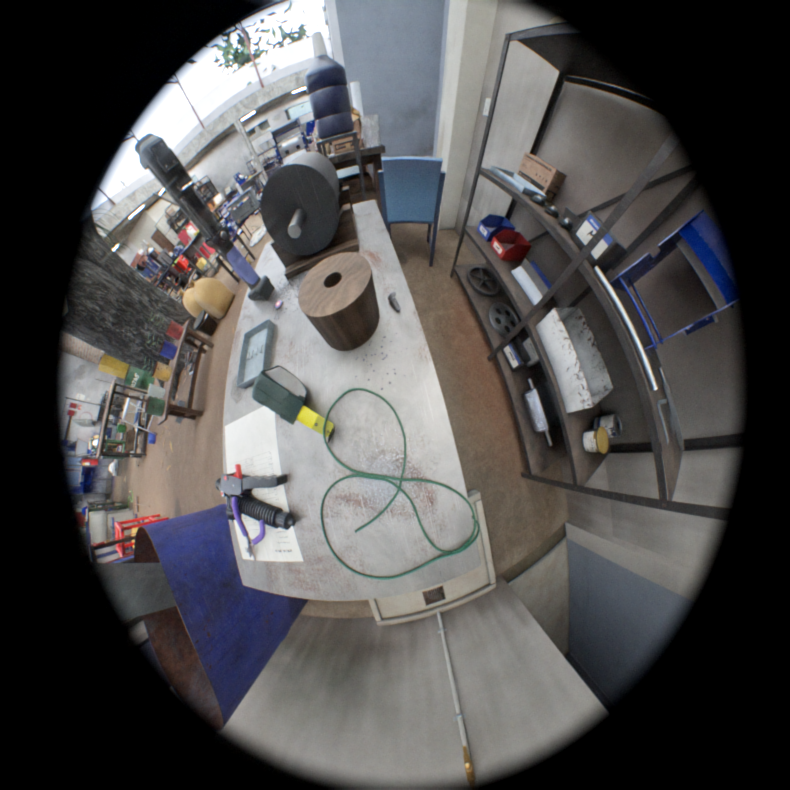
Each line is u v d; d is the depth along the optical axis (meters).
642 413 0.284
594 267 0.277
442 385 1.061
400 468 0.201
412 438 0.212
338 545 0.171
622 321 0.225
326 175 0.186
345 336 0.213
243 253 1.856
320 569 0.157
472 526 0.176
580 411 0.523
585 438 0.466
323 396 0.230
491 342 1.018
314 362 0.246
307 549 0.166
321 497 0.190
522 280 0.719
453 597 0.622
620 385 0.399
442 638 0.411
